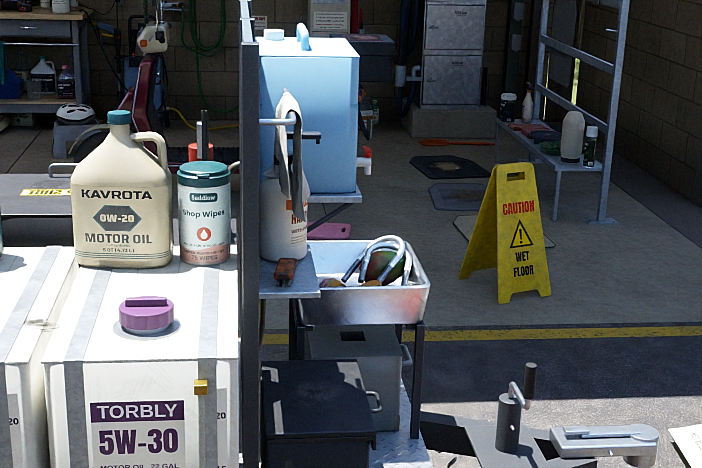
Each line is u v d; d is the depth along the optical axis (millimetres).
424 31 7679
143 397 1629
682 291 4851
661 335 4336
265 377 2181
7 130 7702
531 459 2384
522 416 3605
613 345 4221
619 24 5535
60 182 2607
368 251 2489
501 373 3934
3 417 1609
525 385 2232
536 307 4598
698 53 6279
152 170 1944
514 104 6946
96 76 8072
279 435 1954
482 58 7797
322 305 2291
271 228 2011
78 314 1772
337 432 1967
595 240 5563
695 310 4623
